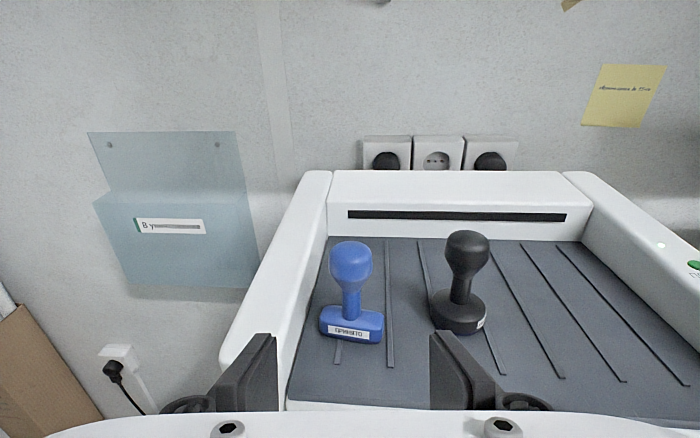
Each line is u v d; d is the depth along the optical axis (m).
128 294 0.726
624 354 0.231
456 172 0.427
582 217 0.356
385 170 0.463
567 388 0.210
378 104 0.475
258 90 0.481
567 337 0.246
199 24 0.445
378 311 0.277
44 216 0.637
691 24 0.395
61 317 0.788
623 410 0.196
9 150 0.571
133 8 0.443
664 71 0.421
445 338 0.111
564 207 0.352
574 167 0.494
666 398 0.202
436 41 0.429
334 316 0.246
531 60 0.430
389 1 0.402
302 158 0.528
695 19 0.393
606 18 0.400
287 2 0.423
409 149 0.468
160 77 0.485
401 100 0.470
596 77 0.433
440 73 0.447
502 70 0.439
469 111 0.468
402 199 0.370
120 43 0.466
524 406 0.078
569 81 0.438
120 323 0.779
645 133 0.461
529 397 0.080
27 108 0.529
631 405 0.199
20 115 0.536
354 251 0.217
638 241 0.292
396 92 0.465
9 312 0.726
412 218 0.374
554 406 0.199
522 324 0.259
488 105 0.462
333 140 0.508
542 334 0.250
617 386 0.210
